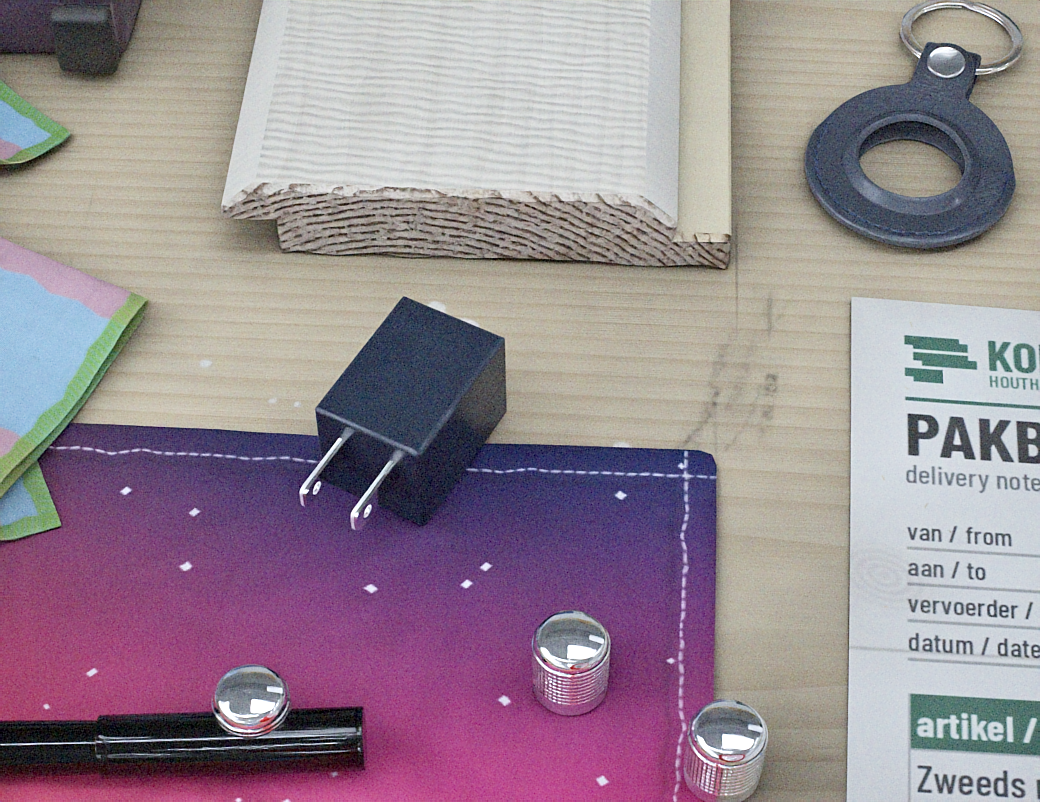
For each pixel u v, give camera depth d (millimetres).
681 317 541
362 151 545
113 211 565
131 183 571
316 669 478
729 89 575
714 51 584
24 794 459
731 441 517
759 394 526
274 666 478
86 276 540
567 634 459
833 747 466
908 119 571
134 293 539
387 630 484
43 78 597
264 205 542
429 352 498
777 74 594
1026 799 457
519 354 534
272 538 499
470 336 500
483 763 463
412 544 498
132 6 601
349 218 544
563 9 576
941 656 479
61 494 508
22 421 515
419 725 469
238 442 516
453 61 564
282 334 539
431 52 567
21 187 571
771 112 585
